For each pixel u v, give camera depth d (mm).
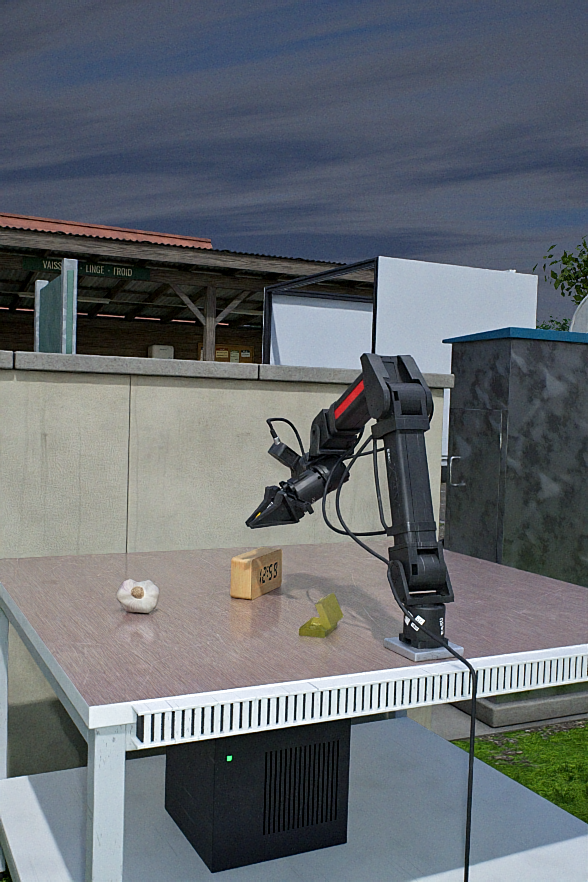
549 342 2964
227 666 1182
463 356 3136
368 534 1362
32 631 1354
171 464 2361
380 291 4449
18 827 1686
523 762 2651
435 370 4621
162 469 2351
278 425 2489
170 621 1416
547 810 1830
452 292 4643
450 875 1561
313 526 2553
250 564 1583
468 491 3099
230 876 1536
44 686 2248
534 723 2974
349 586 1738
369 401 1359
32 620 1394
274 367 2450
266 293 5712
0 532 2182
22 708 2227
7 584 1656
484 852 1647
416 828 1734
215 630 1368
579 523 3063
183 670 1159
